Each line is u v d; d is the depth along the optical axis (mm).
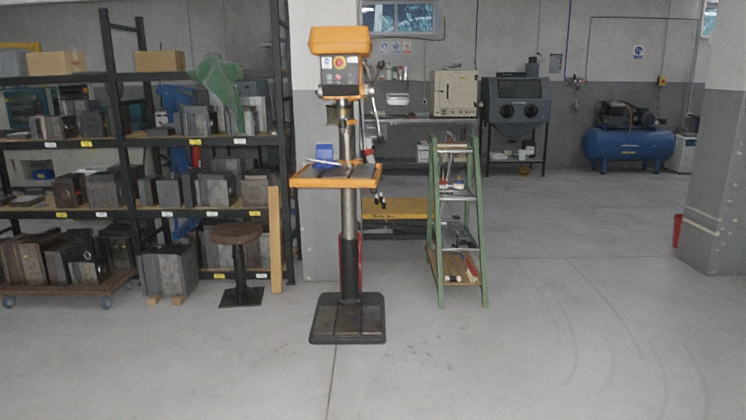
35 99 6059
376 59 6943
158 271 3024
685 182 6370
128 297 3153
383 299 3034
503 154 6847
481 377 2290
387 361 2432
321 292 3220
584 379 2254
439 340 2620
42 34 6834
